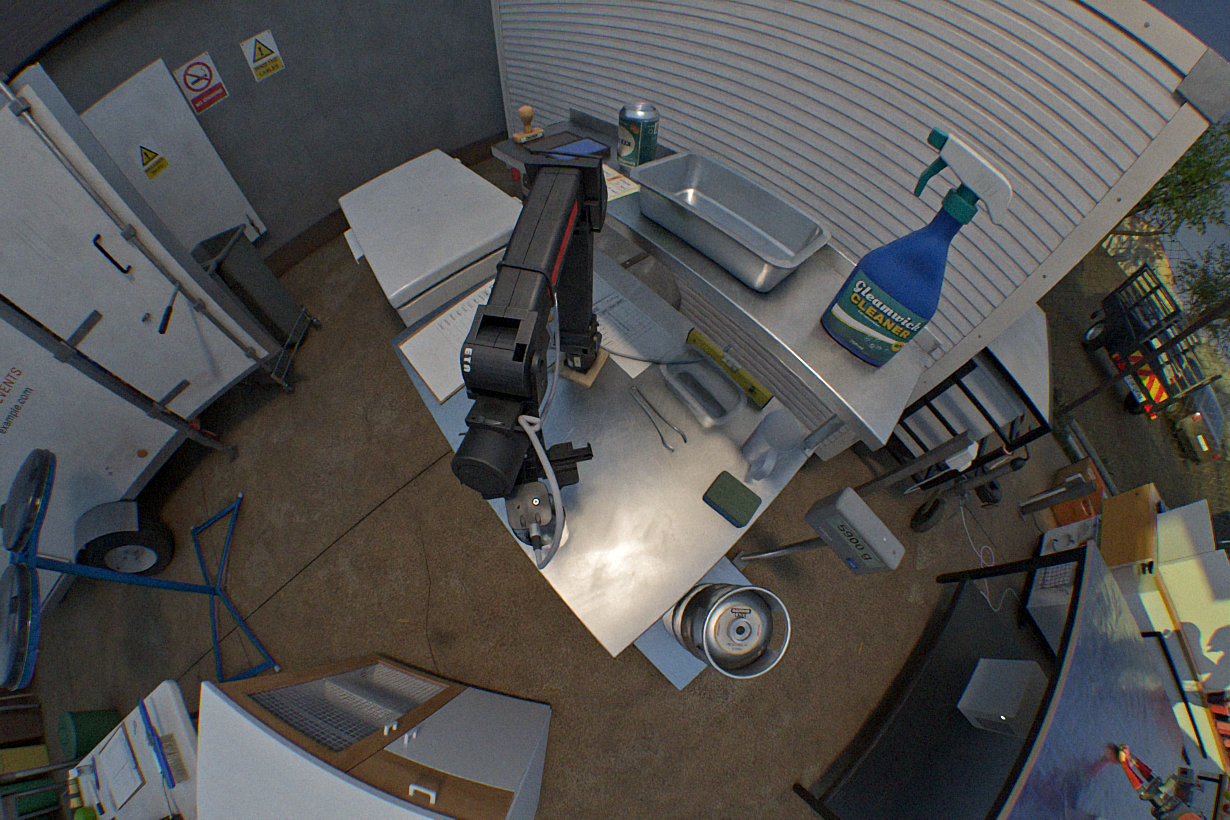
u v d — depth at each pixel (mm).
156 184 836
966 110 318
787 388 1210
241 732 315
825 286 439
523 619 1250
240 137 1184
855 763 792
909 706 861
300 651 1057
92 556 583
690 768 981
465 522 1409
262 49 887
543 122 1273
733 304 412
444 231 975
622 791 933
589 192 375
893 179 528
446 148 2442
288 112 1325
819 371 372
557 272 348
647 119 448
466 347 294
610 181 524
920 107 384
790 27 445
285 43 965
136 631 812
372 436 1556
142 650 774
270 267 1989
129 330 592
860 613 1256
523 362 291
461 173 1152
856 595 1295
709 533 617
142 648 780
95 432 587
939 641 972
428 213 1026
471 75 2039
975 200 185
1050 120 205
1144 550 468
